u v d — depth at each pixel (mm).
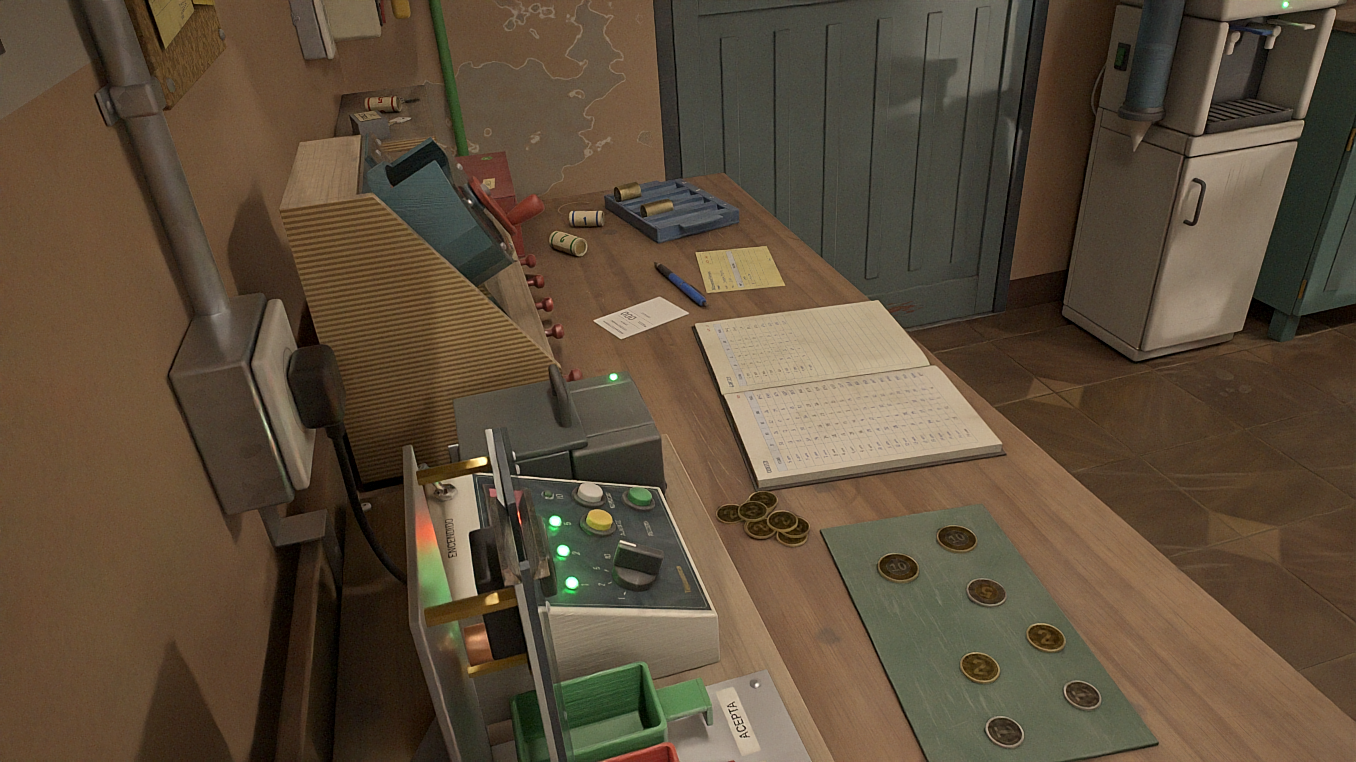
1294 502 1803
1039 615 558
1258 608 1568
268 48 952
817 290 992
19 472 292
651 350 894
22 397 303
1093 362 2321
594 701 475
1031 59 2226
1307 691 502
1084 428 2068
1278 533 1728
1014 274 2540
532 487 563
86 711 304
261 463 480
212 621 441
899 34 2114
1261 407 2099
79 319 360
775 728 478
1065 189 2448
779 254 1086
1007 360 2355
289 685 479
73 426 336
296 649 501
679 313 961
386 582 598
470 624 454
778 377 822
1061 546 615
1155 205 2111
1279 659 522
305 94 1172
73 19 418
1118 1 2219
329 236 613
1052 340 2433
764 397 785
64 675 294
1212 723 488
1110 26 2246
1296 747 472
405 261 636
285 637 564
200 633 422
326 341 648
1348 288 2275
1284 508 1790
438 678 304
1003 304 2580
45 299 334
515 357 698
